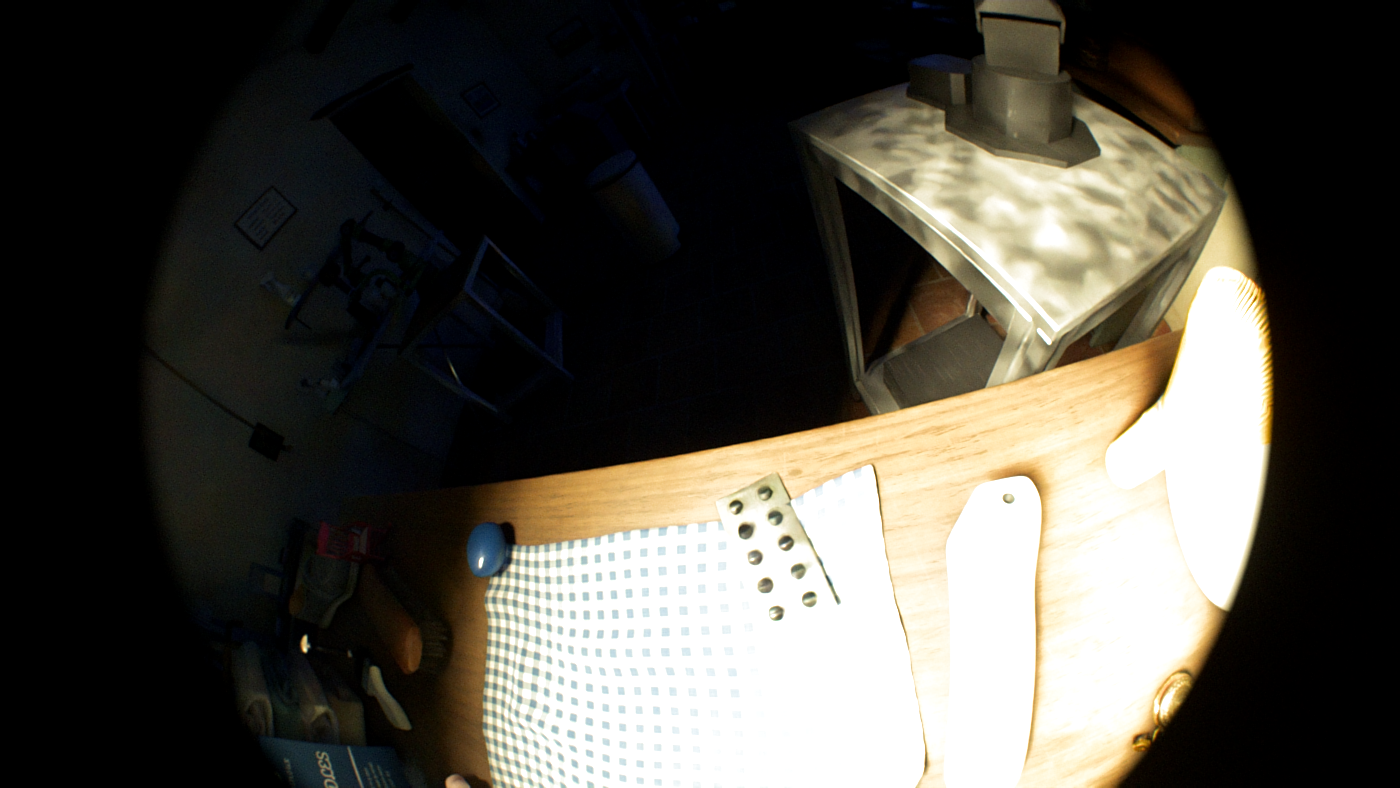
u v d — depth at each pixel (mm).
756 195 1943
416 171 3738
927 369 811
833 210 558
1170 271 218
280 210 902
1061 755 55
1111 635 72
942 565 133
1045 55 165
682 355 1541
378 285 1282
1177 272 205
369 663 236
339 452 1214
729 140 2549
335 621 330
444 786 147
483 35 2299
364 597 246
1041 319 184
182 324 450
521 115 2902
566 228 2970
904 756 93
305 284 1100
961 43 864
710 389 1391
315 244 1141
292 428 994
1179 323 497
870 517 158
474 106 2278
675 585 182
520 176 2748
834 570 153
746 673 144
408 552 306
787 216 1727
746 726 129
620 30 2699
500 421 1921
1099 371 128
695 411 1370
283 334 985
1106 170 187
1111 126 199
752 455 203
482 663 202
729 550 180
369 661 239
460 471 1887
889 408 911
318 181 1103
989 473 141
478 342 2232
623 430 1477
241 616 496
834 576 152
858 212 1534
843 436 186
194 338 518
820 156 428
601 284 2137
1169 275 223
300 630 568
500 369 1703
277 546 787
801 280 1469
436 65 1817
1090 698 63
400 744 181
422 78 1710
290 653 240
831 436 189
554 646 188
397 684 221
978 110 269
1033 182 226
